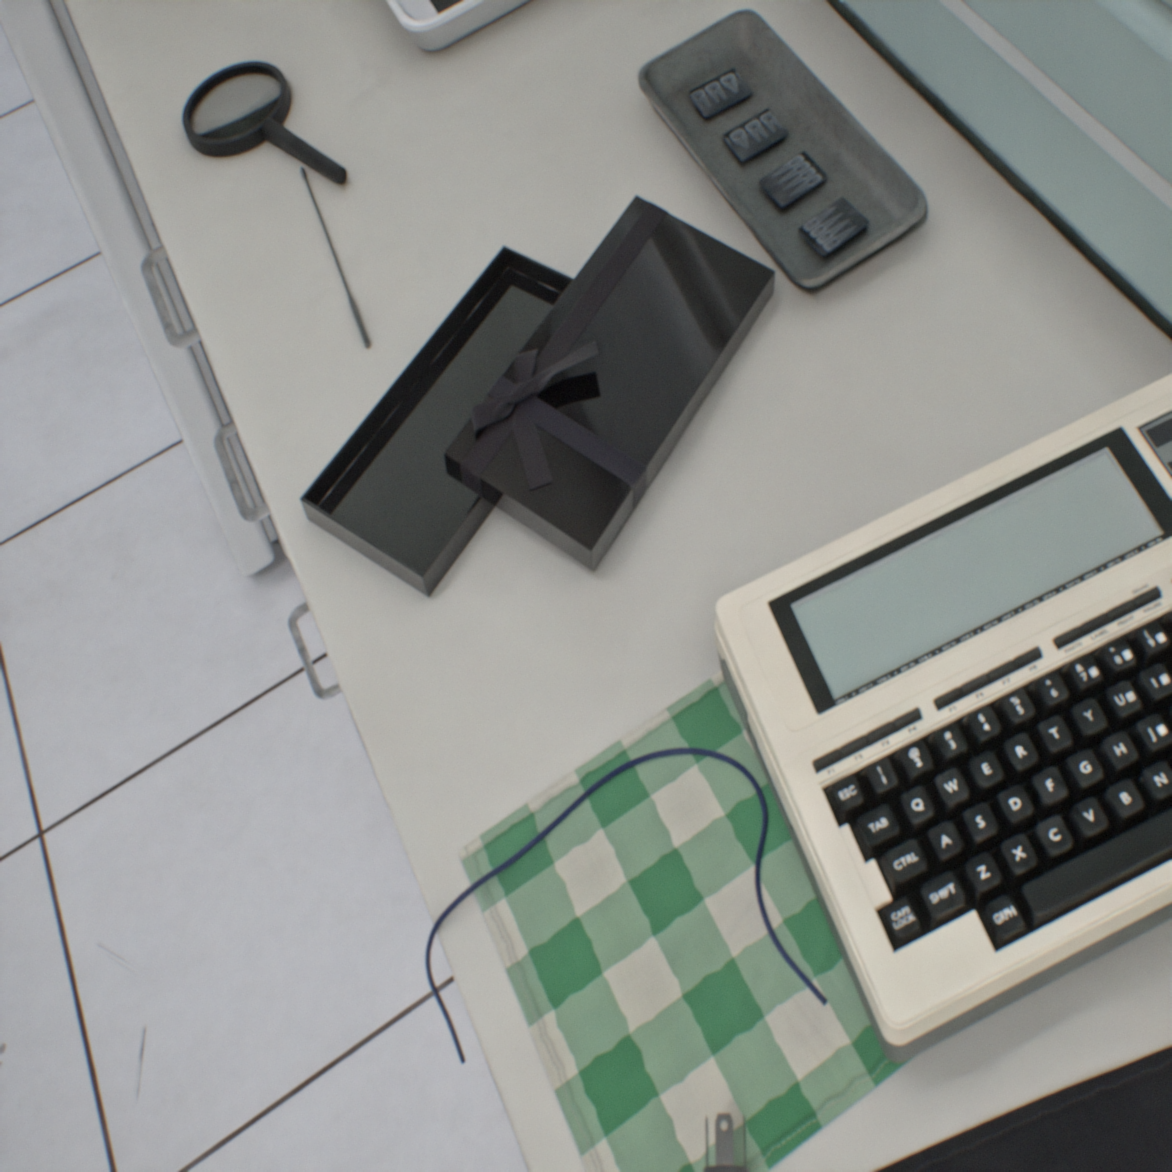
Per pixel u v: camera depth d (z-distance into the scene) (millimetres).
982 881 668
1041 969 661
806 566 774
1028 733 716
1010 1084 665
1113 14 799
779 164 1037
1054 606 741
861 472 873
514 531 893
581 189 1061
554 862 763
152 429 2196
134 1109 1608
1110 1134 643
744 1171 631
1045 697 711
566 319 938
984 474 788
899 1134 661
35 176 2596
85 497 2140
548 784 791
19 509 2148
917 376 908
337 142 1140
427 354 976
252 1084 1600
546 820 777
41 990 1708
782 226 1001
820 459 884
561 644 840
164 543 2064
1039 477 782
